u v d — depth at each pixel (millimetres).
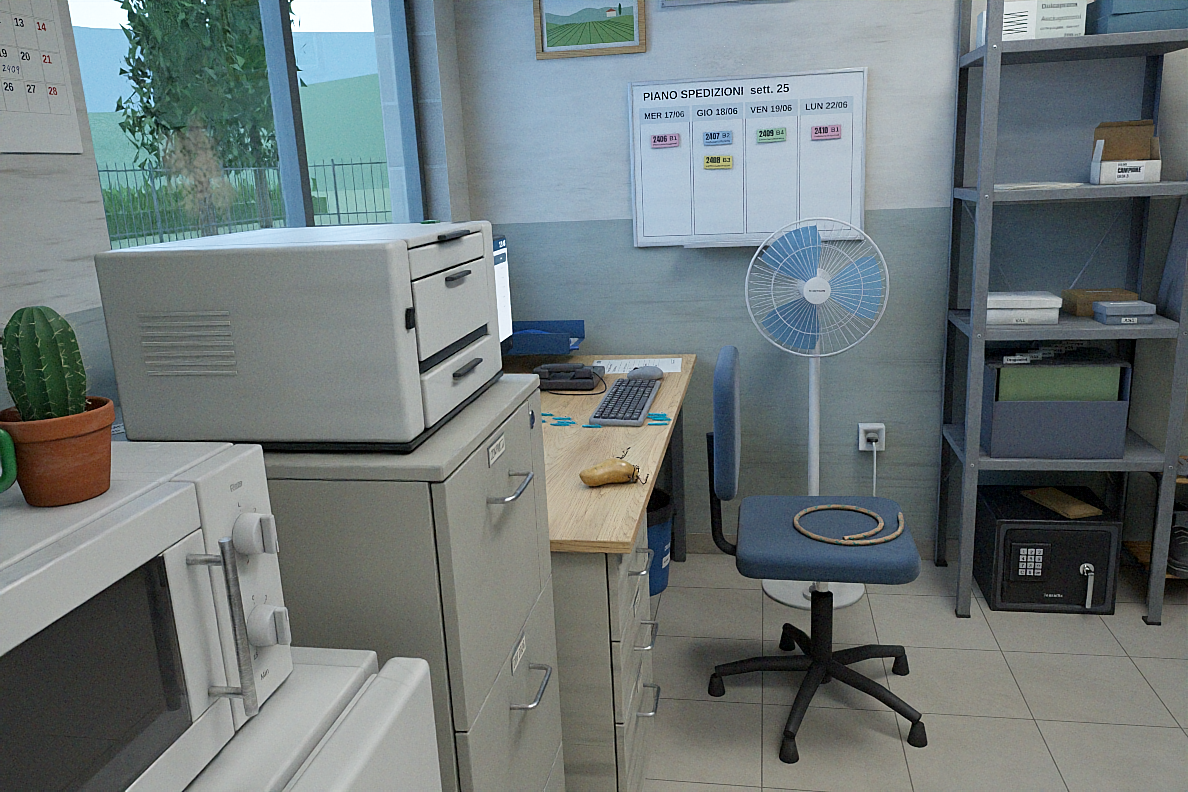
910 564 2044
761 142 2912
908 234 2917
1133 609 2760
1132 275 2811
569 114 3009
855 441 3110
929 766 2099
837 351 2761
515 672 1337
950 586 2962
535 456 1457
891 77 2813
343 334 1057
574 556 1633
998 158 2817
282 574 1111
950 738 2196
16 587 614
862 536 2157
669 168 2982
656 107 2942
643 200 3021
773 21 2833
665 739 2244
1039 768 2075
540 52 2962
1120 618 2712
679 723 2306
